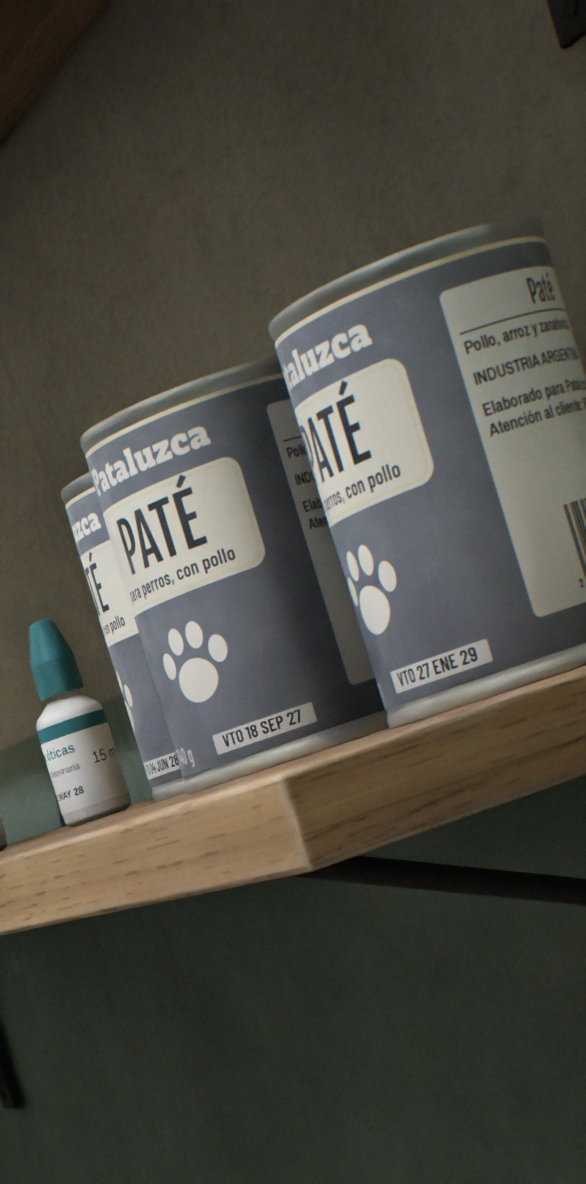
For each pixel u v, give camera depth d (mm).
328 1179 1114
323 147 872
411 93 812
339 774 526
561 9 711
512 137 767
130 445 708
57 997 1397
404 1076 1012
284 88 886
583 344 761
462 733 537
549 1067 900
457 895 927
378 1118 1047
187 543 702
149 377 1056
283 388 705
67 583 1210
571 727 545
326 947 1046
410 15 801
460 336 609
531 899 673
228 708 703
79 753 975
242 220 941
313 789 524
